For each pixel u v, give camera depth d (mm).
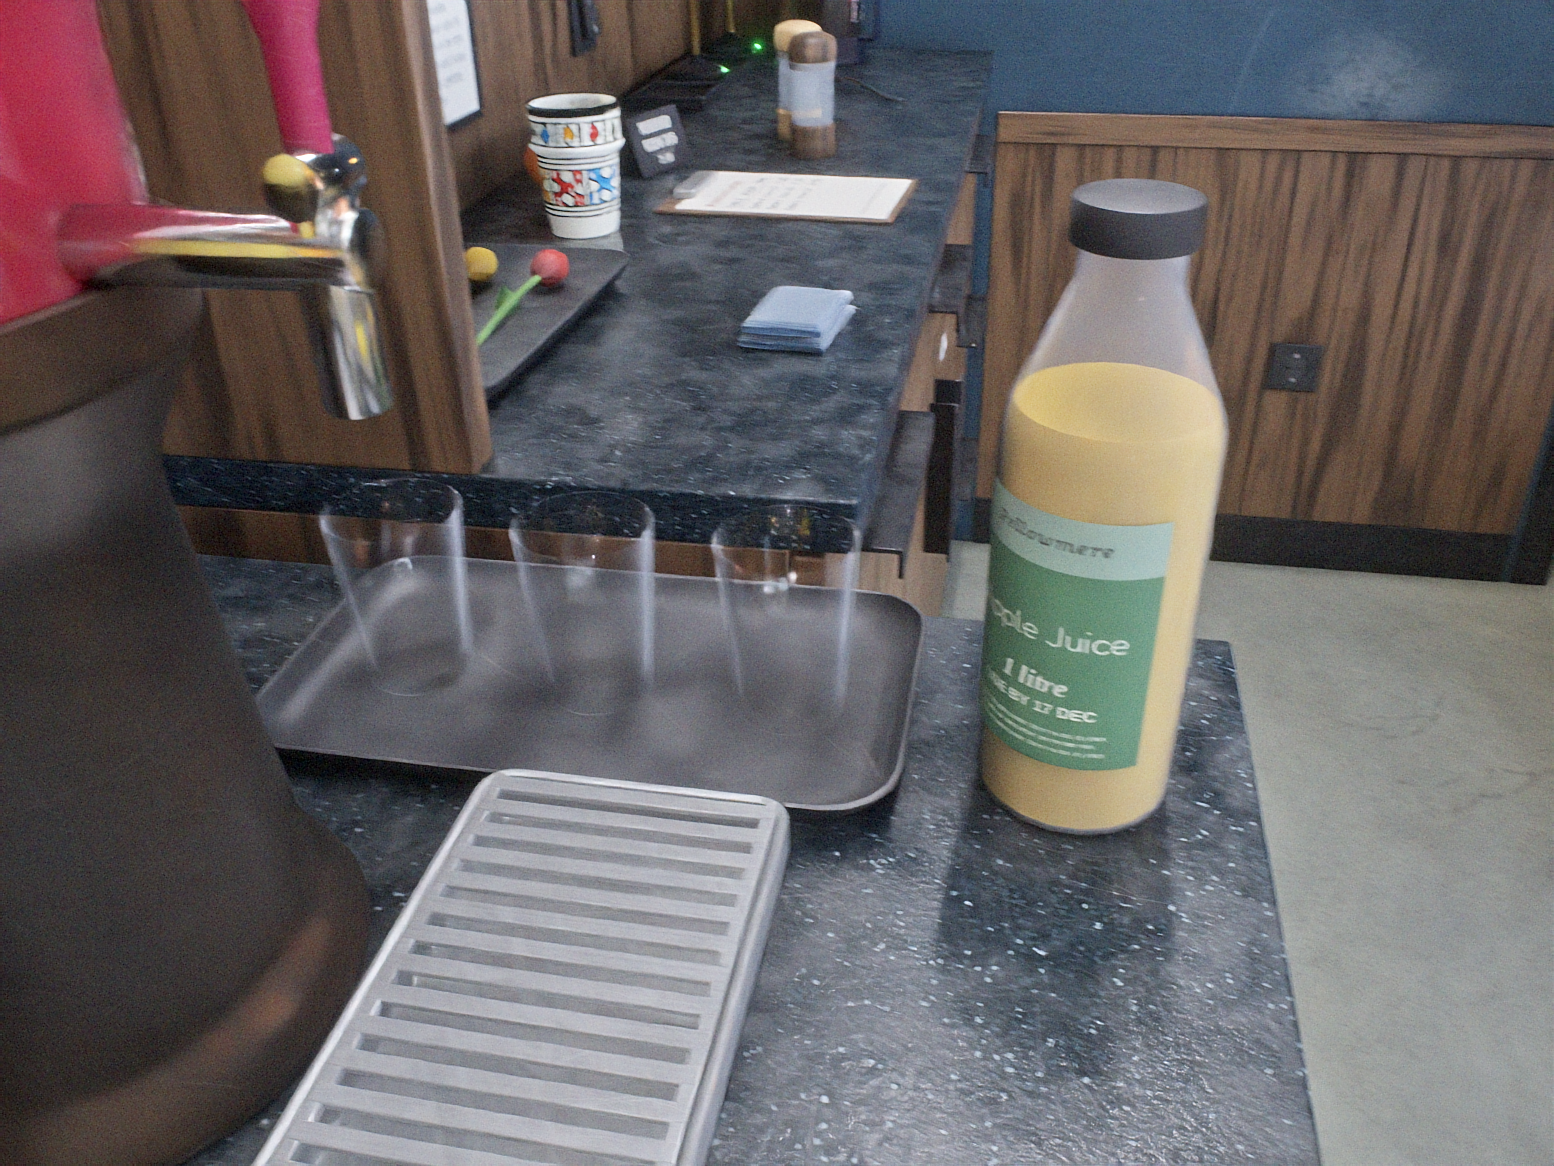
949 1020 450
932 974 468
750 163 1442
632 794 523
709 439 818
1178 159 2115
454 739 587
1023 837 528
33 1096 386
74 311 305
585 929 460
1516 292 2114
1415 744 1982
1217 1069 428
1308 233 2134
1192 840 524
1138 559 455
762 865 488
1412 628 2256
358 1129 412
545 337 927
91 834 367
